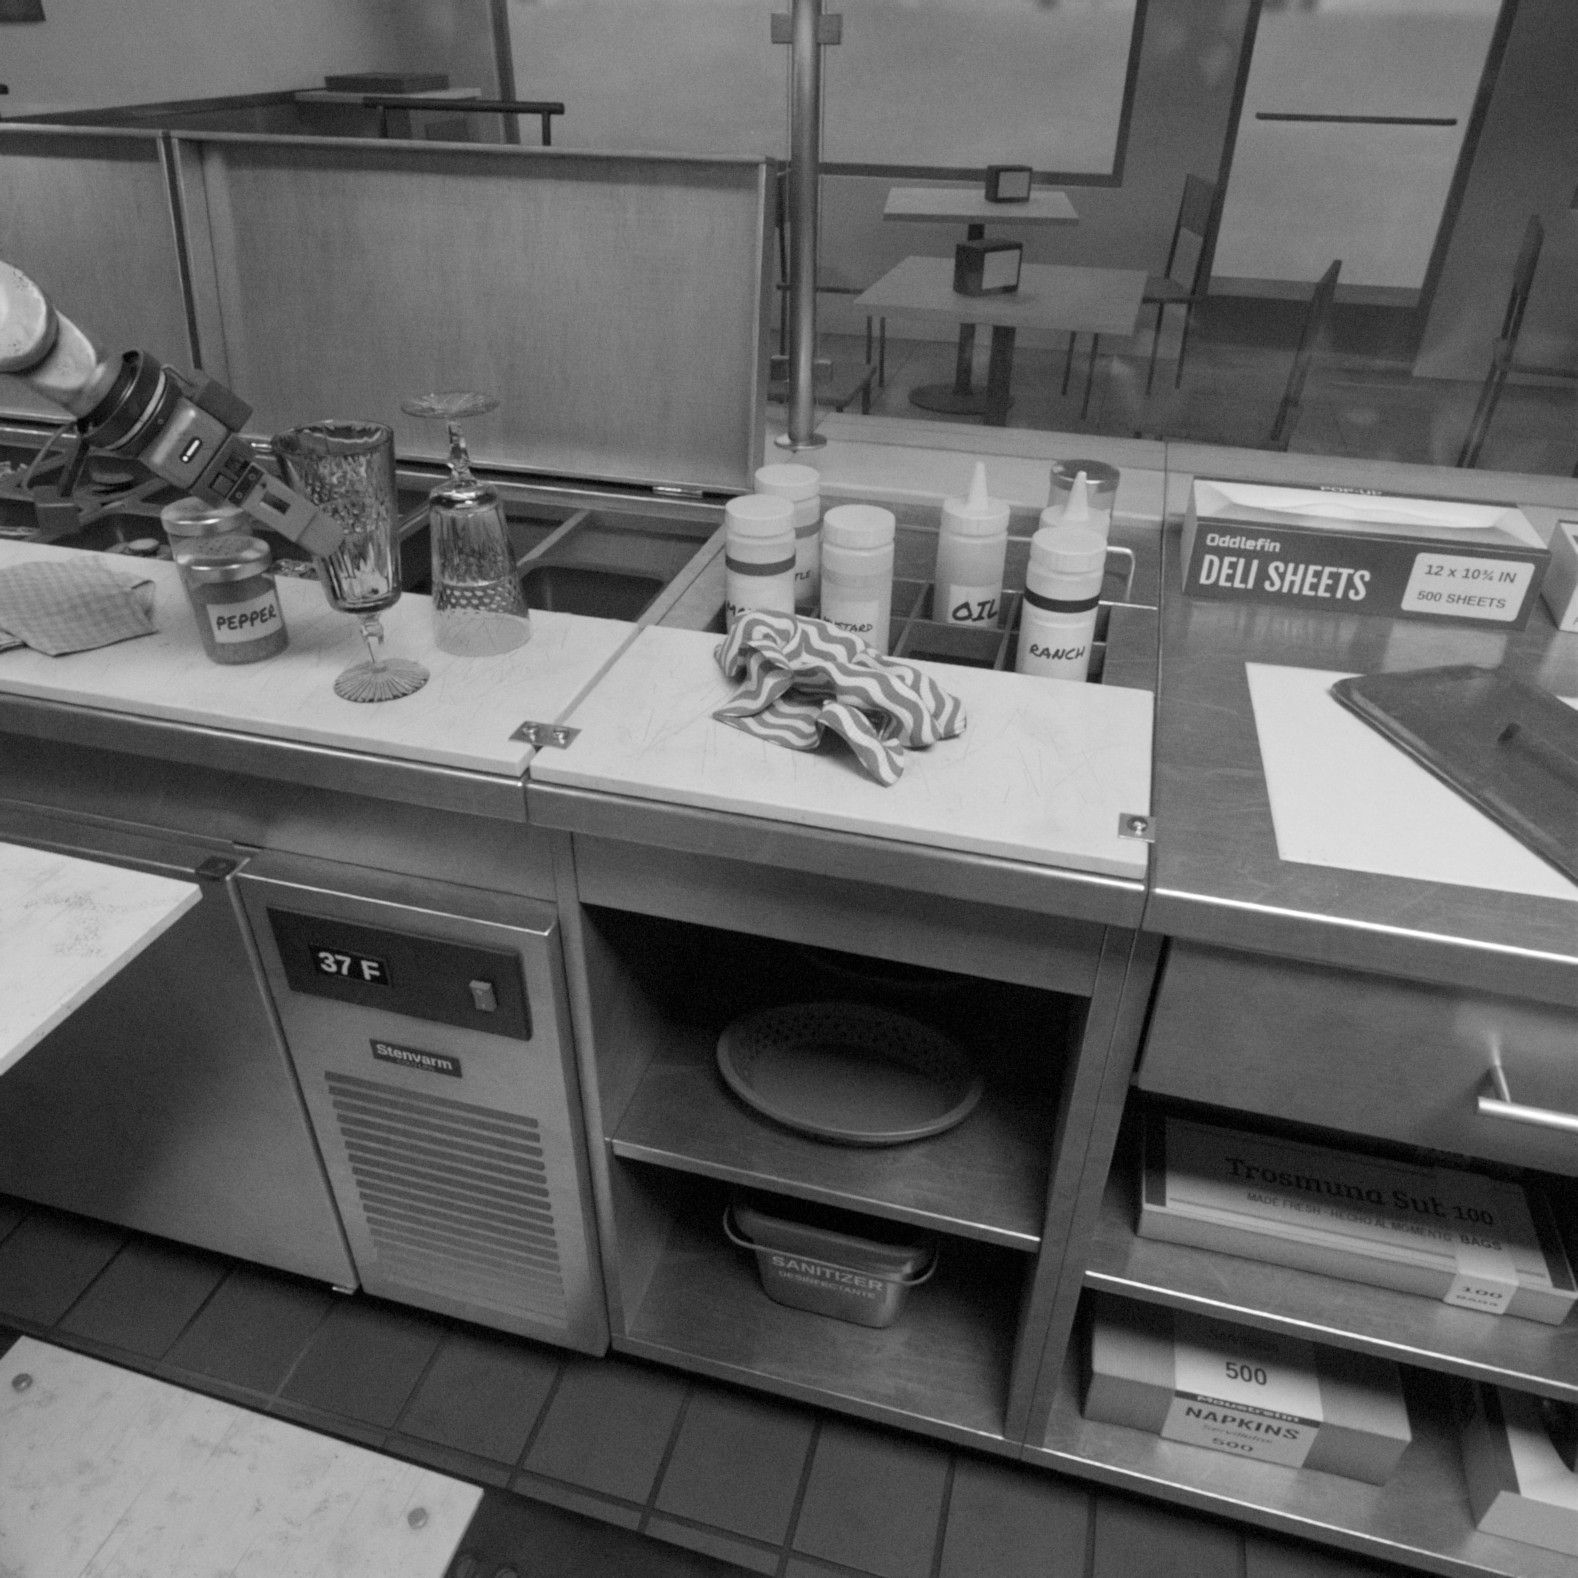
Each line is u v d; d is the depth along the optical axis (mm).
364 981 1058
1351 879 795
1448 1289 1033
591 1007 1039
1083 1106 944
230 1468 1318
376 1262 1327
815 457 1471
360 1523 1272
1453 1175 1101
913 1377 1273
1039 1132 1159
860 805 834
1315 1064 839
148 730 954
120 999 1179
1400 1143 1161
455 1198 1212
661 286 1340
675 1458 1357
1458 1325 1026
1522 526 1135
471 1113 1127
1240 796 877
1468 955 748
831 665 889
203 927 1083
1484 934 750
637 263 1338
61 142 1460
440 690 965
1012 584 1193
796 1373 1275
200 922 1081
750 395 1323
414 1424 1386
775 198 1280
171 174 1408
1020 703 958
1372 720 957
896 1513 1310
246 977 1106
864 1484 1335
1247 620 1129
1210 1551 1281
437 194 1366
